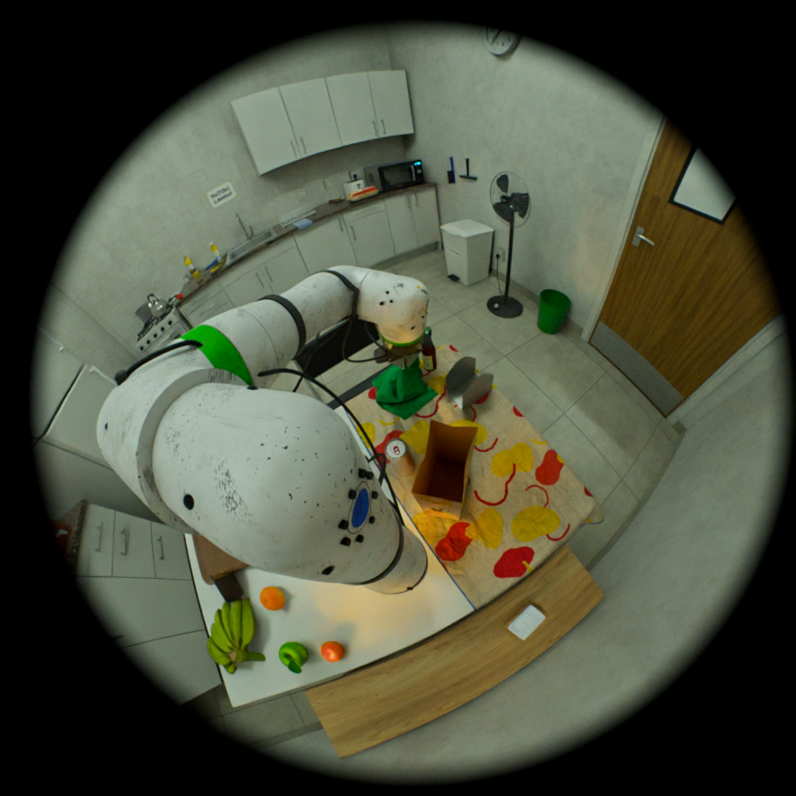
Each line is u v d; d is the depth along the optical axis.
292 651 0.415
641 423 1.387
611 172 0.828
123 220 1.089
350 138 1.541
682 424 1.216
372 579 0.205
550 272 1.774
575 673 0.391
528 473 0.680
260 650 0.457
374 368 1.946
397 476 0.732
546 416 1.551
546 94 0.755
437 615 0.510
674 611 0.329
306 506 0.087
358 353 2.055
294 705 0.742
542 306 1.760
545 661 0.526
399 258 2.721
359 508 0.118
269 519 0.080
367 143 1.844
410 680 0.575
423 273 2.586
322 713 0.499
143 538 0.914
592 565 0.975
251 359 0.238
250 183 1.598
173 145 0.976
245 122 1.030
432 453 0.614
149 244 1.368
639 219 0.874
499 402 0.812
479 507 0.653
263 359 0.256
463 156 1.609
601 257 1.273
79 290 1.128
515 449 0.724
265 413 0.100
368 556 0.148
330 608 0.540
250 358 0.237
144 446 0.095
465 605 0.516
